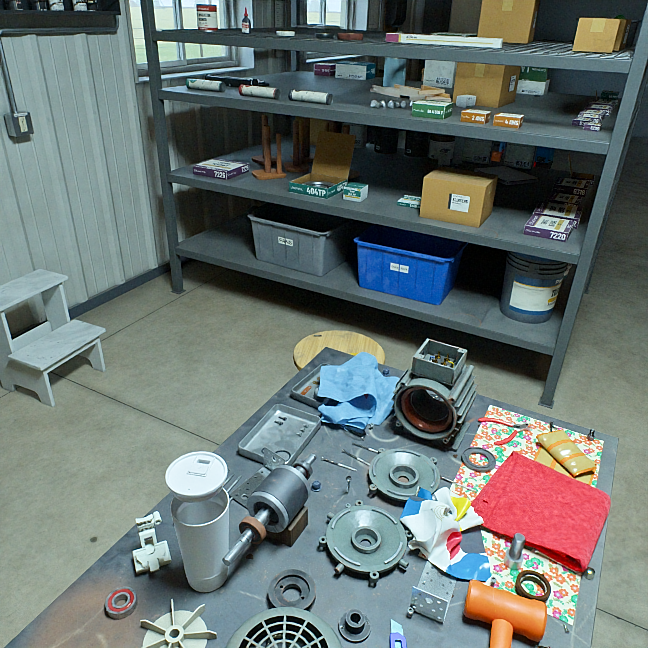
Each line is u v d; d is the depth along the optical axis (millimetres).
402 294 3046
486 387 2910
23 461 2348
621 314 3672
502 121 2405
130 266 3749
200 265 4167
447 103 2565
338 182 3200
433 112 2531
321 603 897
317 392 1334
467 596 865
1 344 2614
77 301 3436
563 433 1229
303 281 3206
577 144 2243
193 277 3980
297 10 4107
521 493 1071
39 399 2715
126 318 3436
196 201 4163
